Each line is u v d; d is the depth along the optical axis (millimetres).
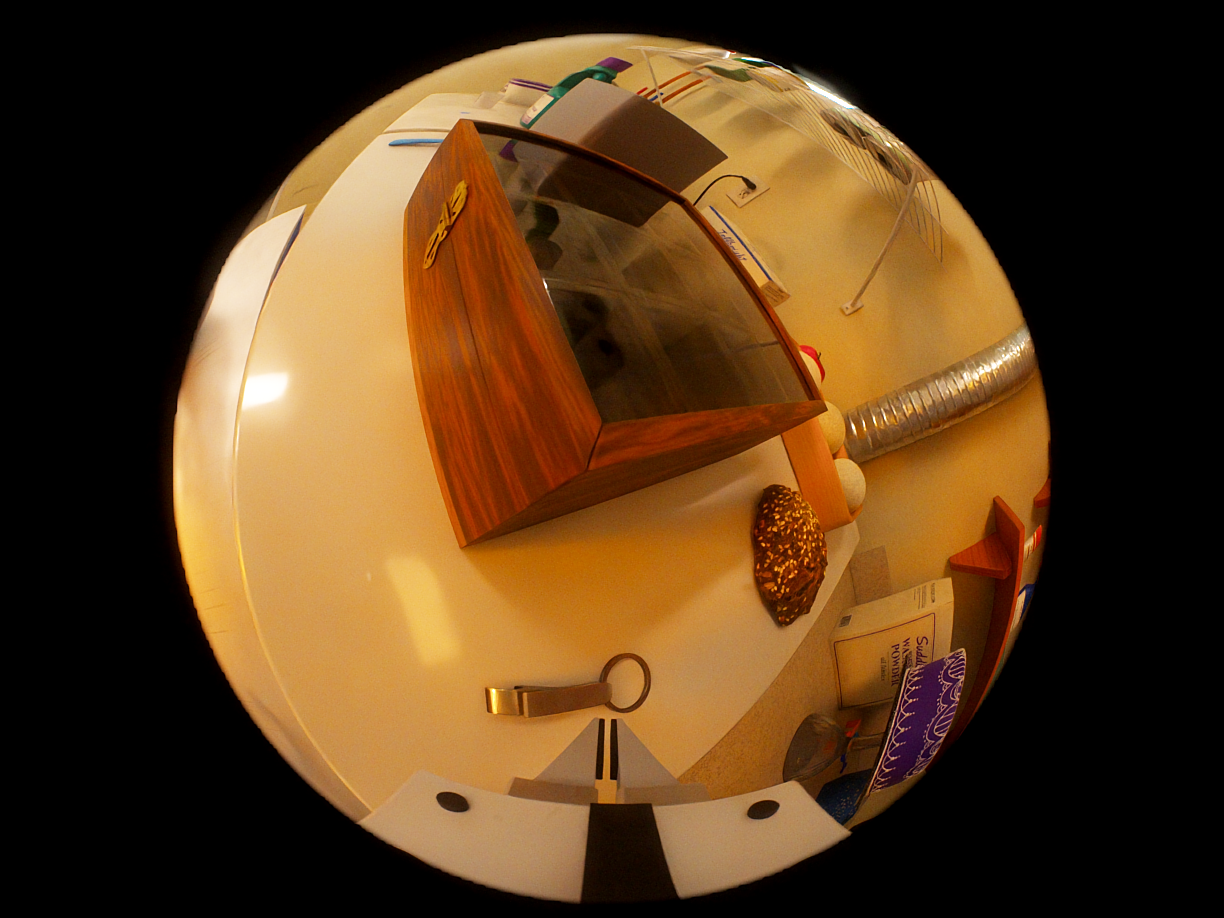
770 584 231
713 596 212
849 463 345
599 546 174
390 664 95
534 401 76
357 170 133
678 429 91
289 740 69
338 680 76
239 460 72
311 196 672
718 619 208
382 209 149
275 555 77
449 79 381
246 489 73
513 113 390
